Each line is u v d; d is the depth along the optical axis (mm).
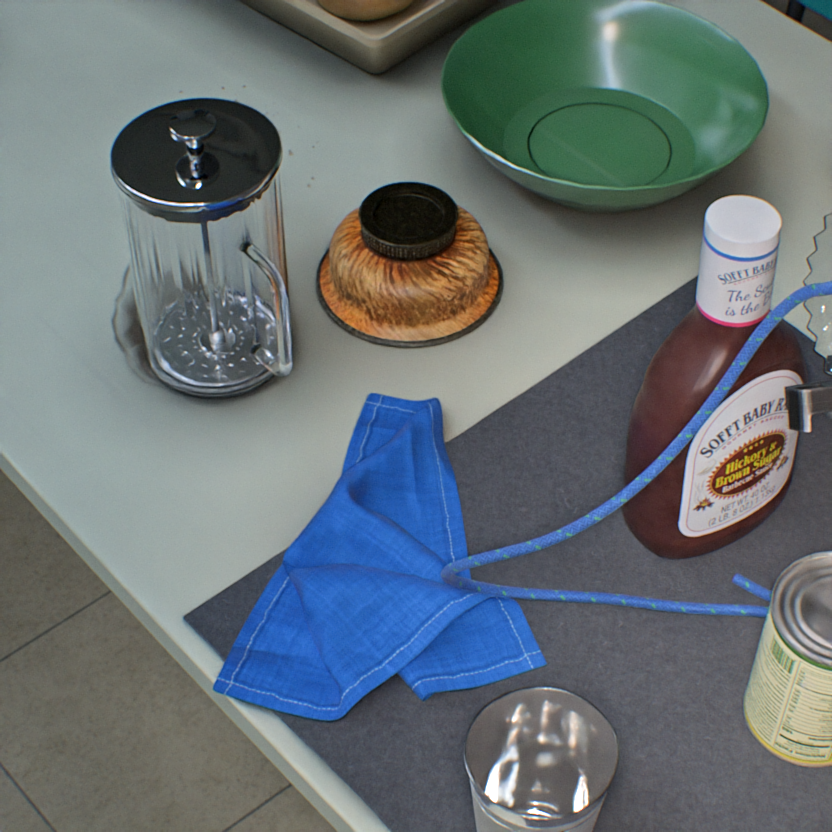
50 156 1318
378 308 1171
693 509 1008
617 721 976
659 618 1025
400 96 1363
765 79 1380
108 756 1822
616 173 1285
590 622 1020
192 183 1024
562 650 1007
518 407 1138
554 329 1190
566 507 1082
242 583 1045
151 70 1390
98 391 1154
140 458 1115
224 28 1428
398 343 1177
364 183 1293
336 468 1108
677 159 1296
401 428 1129
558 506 1082
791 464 1047
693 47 1322
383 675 981
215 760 1819
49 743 1832
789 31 1425
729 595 1034
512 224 1262
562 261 1235
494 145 1289
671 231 1257
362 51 1344
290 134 1332
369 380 1159
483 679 992
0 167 1311
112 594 1964
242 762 1818
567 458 1107
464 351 1177
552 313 1200
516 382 1157
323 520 1034
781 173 1301
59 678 1888
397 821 935
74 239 1255
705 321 943
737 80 1290
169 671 1895
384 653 990
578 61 1349
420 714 979
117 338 1186
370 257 1172
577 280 1222
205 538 1071
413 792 947
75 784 1798
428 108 1353
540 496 1087
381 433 1126
